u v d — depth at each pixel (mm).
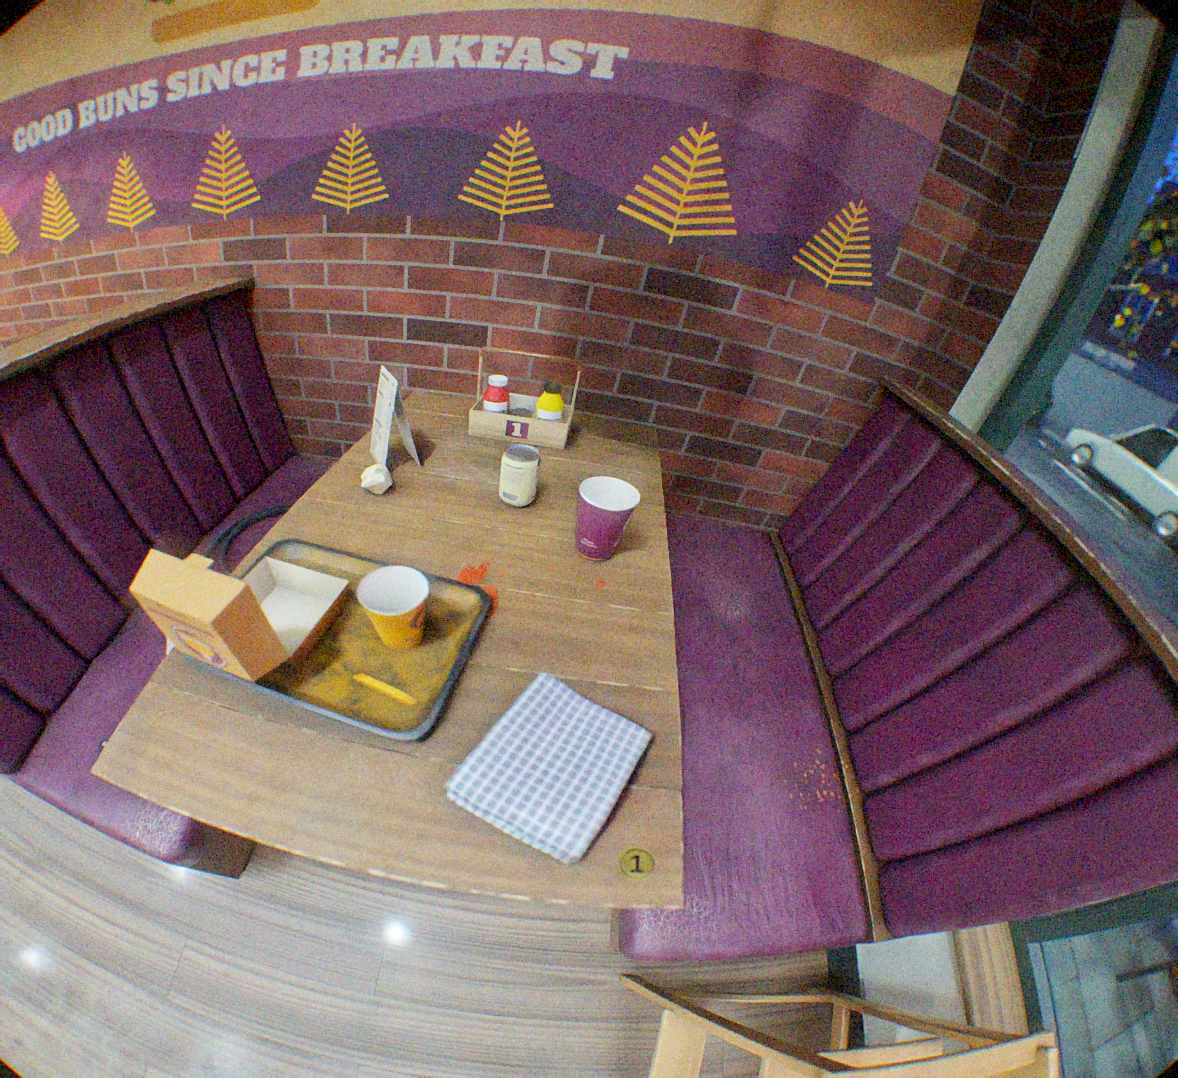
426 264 942
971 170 635
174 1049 376
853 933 535
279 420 1224
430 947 738
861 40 480
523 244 905
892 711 777
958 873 480
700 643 1017
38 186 609
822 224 805
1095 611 452
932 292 869
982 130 558
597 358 1104
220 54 491
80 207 700
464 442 991
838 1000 593
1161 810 267
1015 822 454
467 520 781
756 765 791
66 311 935
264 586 564
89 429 619
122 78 461
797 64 551
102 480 669
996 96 488
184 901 652
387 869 351
